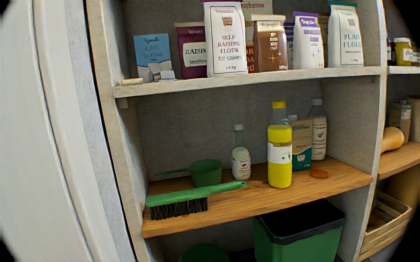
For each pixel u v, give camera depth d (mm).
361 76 596
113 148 449
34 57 208
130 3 629
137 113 708
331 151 803
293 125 682
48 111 228
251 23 589
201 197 545
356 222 692
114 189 454
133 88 422
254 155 824
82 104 338
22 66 205
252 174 737
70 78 268
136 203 497
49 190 239
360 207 672
